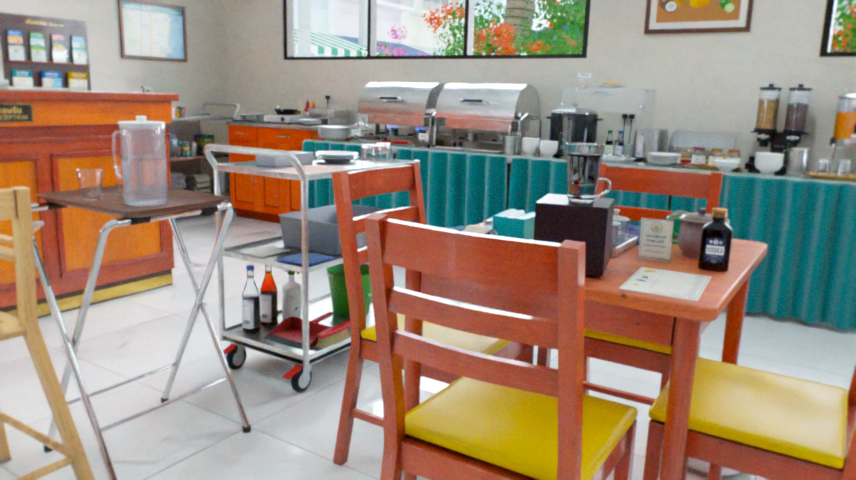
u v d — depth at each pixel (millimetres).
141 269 3745
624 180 2337
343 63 5857
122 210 1888
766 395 1591
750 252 1729
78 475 1747
